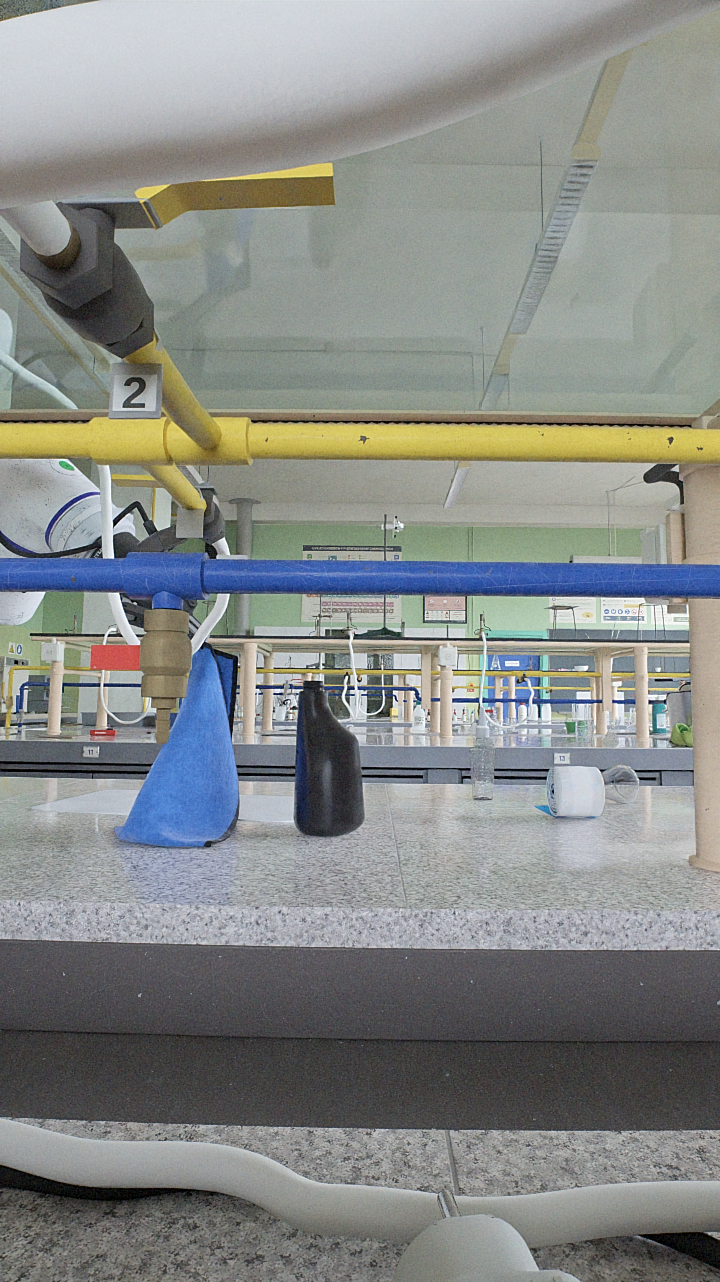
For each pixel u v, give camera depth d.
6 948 0.512
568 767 0.933
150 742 2.506
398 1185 0.214
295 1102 0.422
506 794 1.170
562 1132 0.242
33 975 0.510
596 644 3.165
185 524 0.539
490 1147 0.233
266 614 9.477
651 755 2.484
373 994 0.506
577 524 9.398
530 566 0.392
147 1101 0.420
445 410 0.695
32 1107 0.409
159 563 0.389
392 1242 0.190
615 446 0.397
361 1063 0.470
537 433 0.398
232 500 9.282
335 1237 0.192
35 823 0.837
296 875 0.607
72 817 0.884
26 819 0.863
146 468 0.437
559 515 9.352
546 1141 0.237
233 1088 0.436
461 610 9.449
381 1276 0.178
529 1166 0.223
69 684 3.462
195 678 0.821
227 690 0.869
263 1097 0.427
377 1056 0.480
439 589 0.393
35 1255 0.182
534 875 0.615
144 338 0.254
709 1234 0.193
